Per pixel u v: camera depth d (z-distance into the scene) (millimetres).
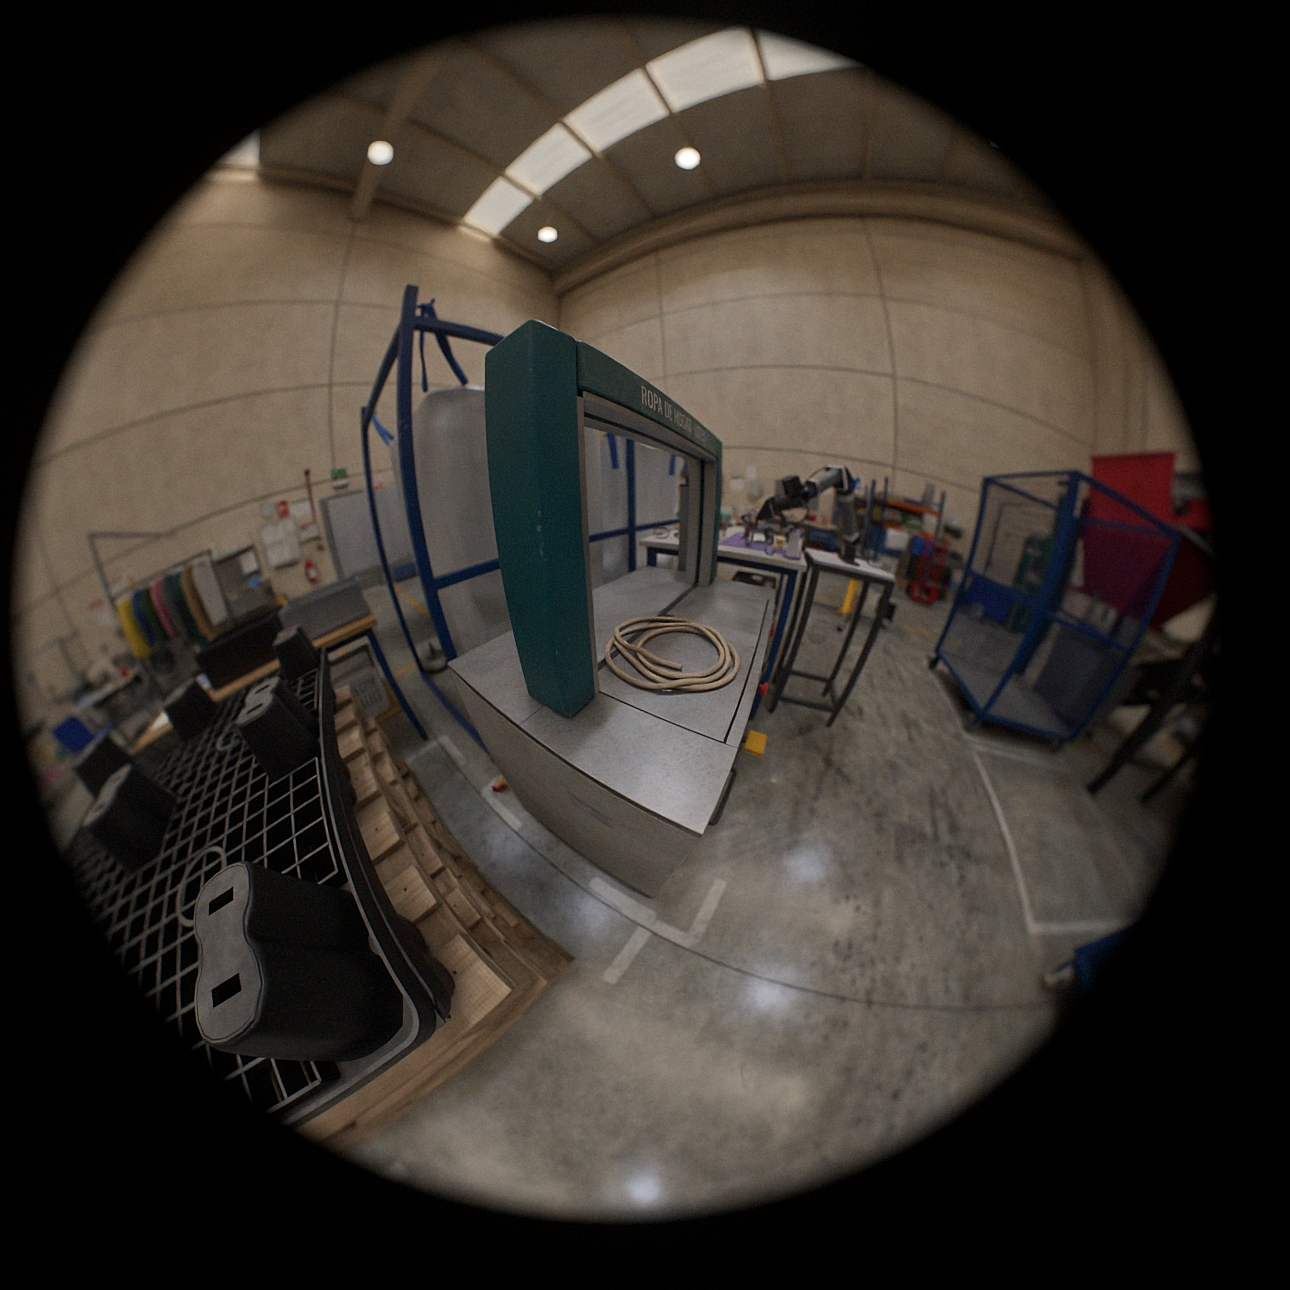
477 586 1009
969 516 2169
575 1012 224
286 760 198
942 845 347
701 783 276
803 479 4281
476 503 897
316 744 274
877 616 846
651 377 5018
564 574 306
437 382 3732
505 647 578
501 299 3631
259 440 1369
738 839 732
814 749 1040
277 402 1346
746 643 563
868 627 2136
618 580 997
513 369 192
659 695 429
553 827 666
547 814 600
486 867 640
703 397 4654
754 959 322
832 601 2812
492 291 3321
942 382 1463
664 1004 244
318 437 2294
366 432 905
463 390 640
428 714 1344
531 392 196
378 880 156
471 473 823
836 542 4138
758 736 1003
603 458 1768
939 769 646
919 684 1244
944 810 463
